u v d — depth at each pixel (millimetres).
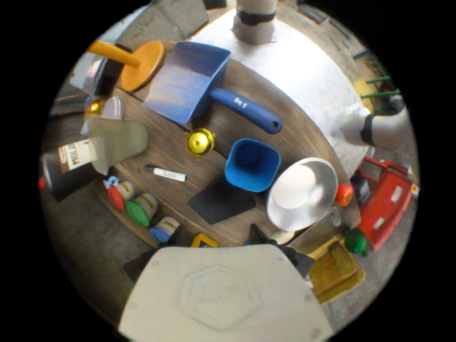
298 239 289
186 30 421
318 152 205
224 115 202
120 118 202
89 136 244
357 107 203
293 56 198
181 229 119
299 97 264
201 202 275
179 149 238
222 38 195
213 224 312
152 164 259
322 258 376
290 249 84
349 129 237
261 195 260
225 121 207
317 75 211
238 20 106
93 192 243
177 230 113
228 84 176
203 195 263
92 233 156
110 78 144
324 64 177
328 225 261
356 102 200
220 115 203
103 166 222
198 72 163
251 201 239
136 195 313
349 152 296
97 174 204
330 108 252
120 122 211
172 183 274
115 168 284
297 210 251
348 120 229
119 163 273
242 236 322
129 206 236
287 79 246
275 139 209
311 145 202
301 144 205
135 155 255
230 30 173
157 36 305
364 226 385
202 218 306
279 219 231
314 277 326
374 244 215
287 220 236
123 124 221
